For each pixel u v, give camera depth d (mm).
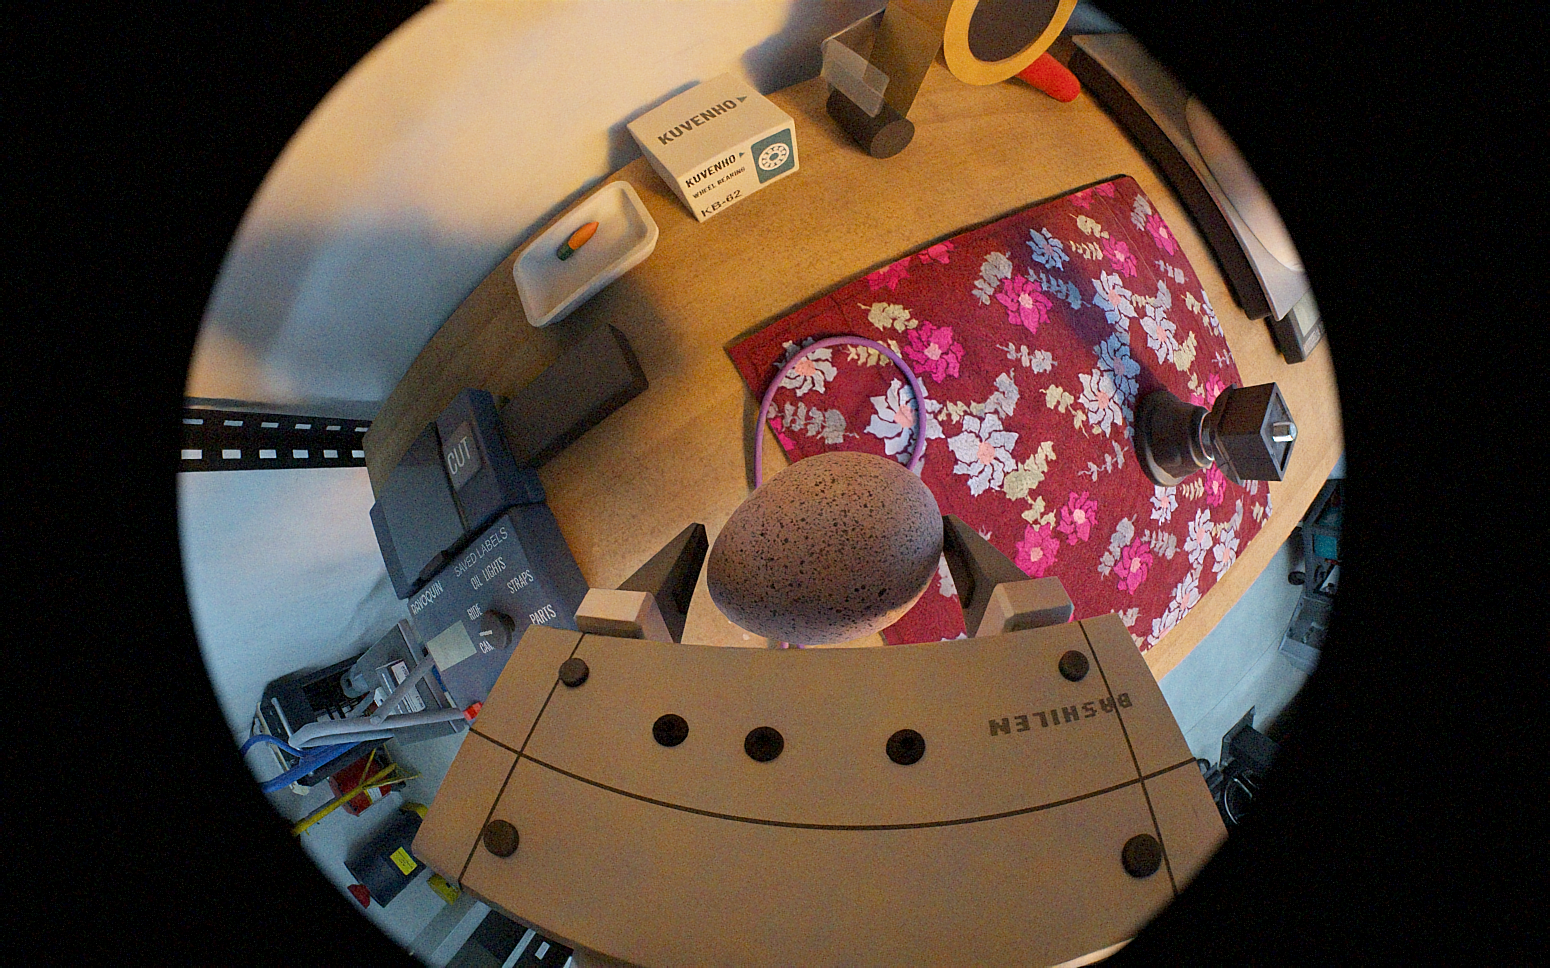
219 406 118
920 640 209
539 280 233
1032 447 193
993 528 200
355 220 129
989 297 192
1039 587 71
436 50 75
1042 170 179
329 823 1048
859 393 208
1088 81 145
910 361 203
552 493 243
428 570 200
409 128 106
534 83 132
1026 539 196
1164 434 157
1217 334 156
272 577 325
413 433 268
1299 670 699
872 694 55
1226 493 163
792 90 203
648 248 205
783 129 165
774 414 215
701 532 123
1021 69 121
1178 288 162
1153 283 167
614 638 71
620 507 236
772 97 206
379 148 102
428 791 1621
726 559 113
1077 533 190
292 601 429
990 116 181
